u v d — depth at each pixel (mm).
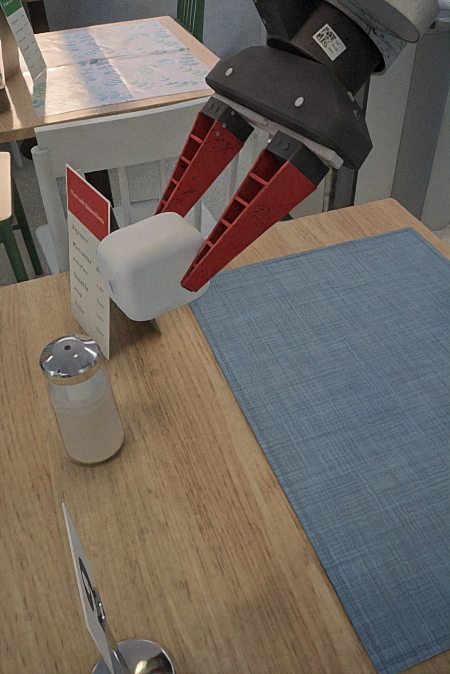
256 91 335
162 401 639
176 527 529
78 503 549
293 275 795
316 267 807
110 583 491
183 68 1421
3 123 1211
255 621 465
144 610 474
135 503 548
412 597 474
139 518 536
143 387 655
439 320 721
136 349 700
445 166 1556
